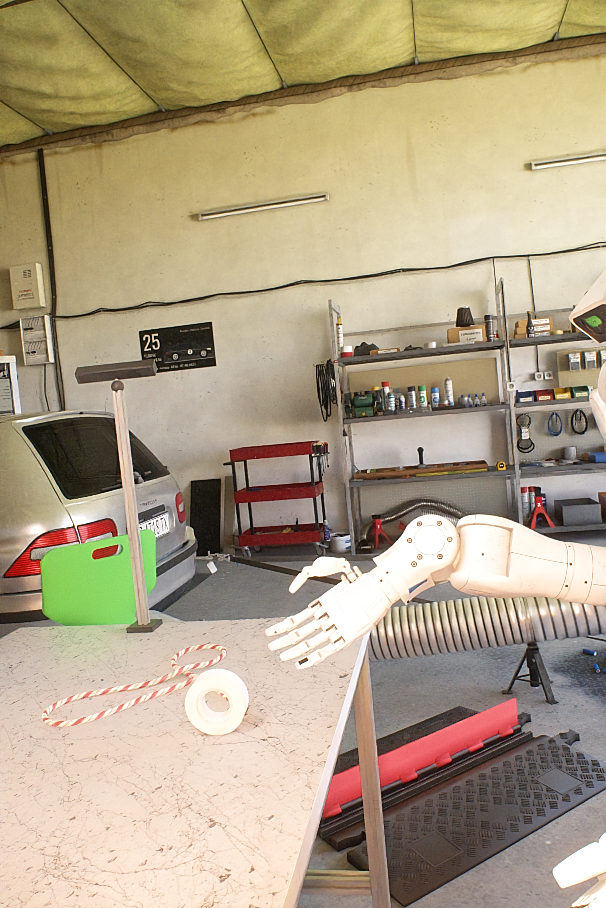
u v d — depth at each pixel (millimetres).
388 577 945
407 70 6077
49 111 6054
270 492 6061
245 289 6554
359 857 1865
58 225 6857
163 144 6594
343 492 6529
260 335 6561
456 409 5698
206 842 716
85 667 1305
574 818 1973
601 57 5816
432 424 6328
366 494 6490
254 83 6042
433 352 5701
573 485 6138
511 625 2765
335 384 6191
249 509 6516
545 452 6083
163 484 3975
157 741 965
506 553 935
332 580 3684
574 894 1664
